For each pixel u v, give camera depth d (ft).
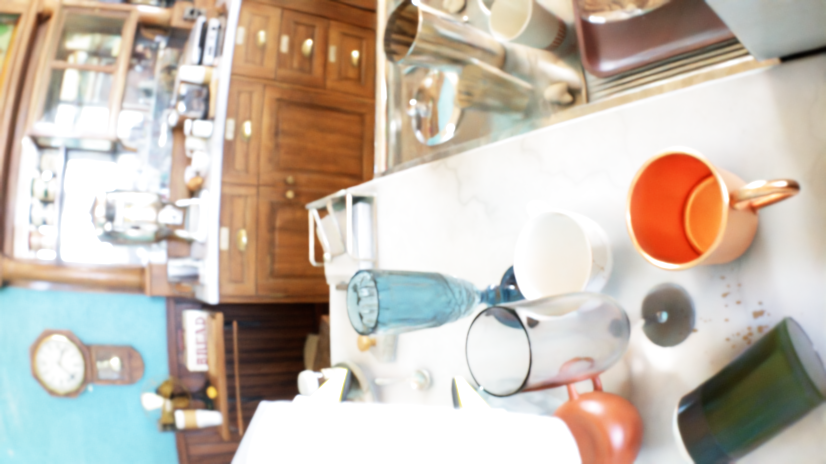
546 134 1.684
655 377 1.248
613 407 1.138
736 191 0.819
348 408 0.299
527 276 1.468
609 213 1.447
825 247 0.848
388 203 2.534
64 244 6.442
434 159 2.615
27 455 5.501
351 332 2.791
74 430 6.154
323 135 7.557
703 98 1.171
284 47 7.291
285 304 8.715
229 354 7.995
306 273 7.165
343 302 2.891
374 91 8.246
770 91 0.986
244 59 6.917
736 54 1.384
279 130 7.169
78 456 6.088
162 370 7.279
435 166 2.220
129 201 6.259
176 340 7.441
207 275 6.417
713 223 1.139
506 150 1.850
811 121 0.884
